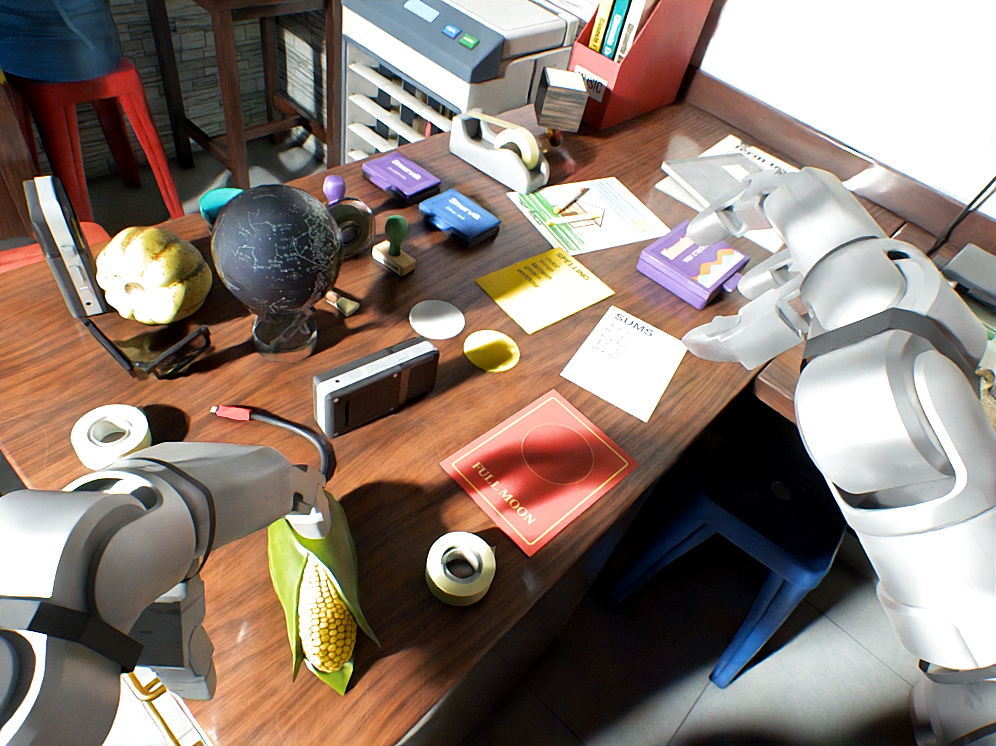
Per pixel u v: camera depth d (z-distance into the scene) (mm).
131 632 301
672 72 1189
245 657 461
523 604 527
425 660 483
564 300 793
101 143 1917
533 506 589
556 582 557
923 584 241
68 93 1464
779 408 773
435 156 965
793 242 336
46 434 547
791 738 1244
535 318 761
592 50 1063
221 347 646
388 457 597
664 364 751
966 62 985
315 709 448
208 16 1924
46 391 575
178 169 2070
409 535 549
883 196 1121
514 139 917
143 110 1607
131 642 236
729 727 1236
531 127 1084
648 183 1033
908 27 1012
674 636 1337
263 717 439
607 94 1080
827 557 1048
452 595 503
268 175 2140
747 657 1199
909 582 245
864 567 1512
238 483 304
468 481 593
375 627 493
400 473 588
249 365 637
